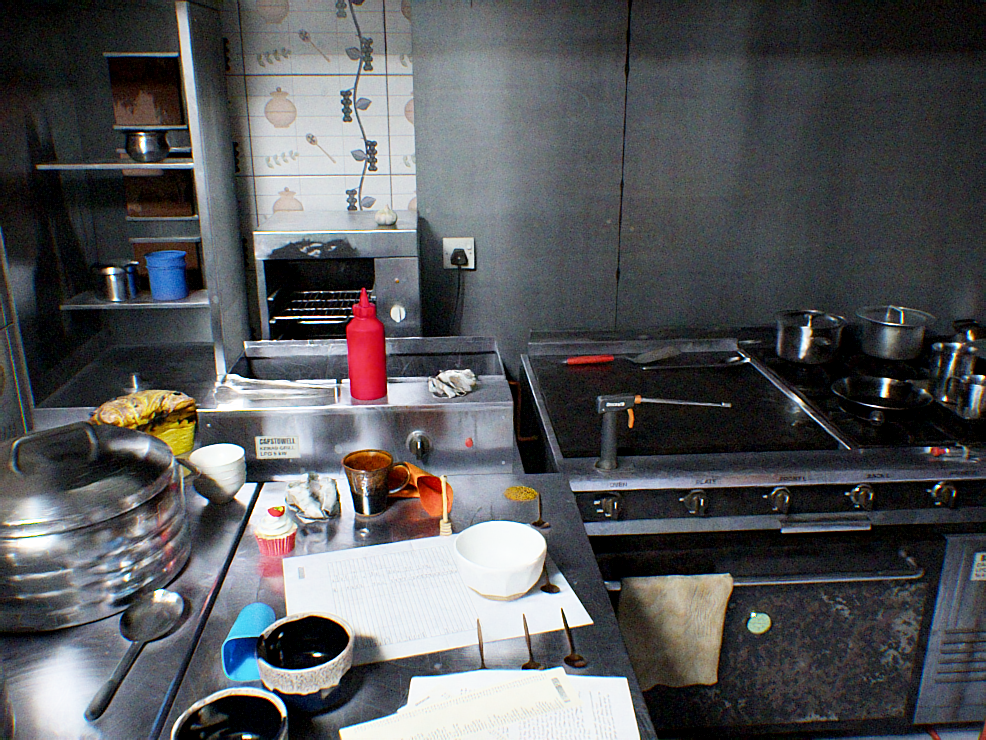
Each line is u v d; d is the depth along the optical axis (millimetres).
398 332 2163
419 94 2352
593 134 2419
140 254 2332
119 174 2280
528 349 2483
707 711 1969
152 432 1772
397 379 1796
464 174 2429
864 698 1989
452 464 1725
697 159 2461
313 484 1539
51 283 2054
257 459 1692
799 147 2471
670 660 1835
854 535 1900
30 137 1965
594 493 1805
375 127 2374
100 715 1038
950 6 2376
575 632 1192
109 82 2206
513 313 2571
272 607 1249
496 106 2377
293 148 2377
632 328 2503
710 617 1811
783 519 1848
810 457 1813
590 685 1085
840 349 2544
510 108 2381
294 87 2326
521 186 2451
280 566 1355
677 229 2523
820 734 2247
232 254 2269
